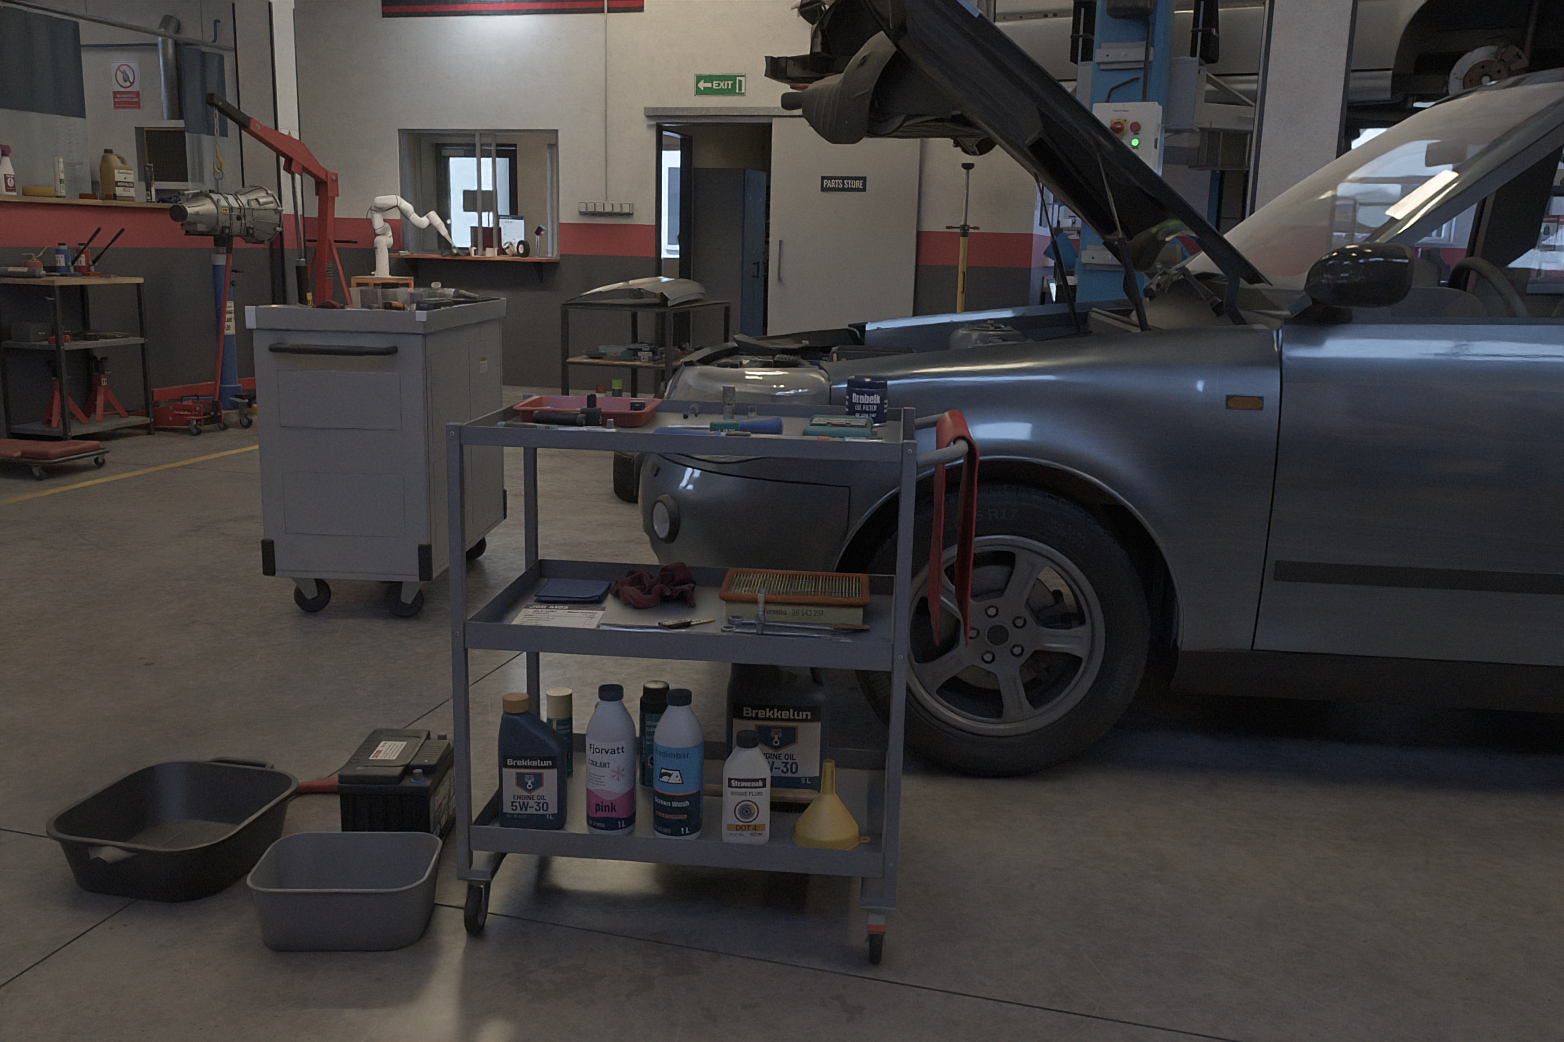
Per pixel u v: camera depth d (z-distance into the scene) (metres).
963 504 2.346
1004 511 2.830
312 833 2.350
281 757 2.985
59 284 6.844
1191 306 3.262
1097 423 2.768
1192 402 2.747
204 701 3.325
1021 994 2.112
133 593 4.288
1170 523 2.779
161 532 5.155
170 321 8.262
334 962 2.153
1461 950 2.283
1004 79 3.344
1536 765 3.133
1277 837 2.708
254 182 9.117
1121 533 3.116
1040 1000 2.097
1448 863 2.611
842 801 2.445
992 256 9.343
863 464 2.832
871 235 9.494
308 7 10.391
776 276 9.737
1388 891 2.489
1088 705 2.904
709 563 3.005
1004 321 4.299
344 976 2.113
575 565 2.573
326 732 3.141
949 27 3.256
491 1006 2.041
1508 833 2.756
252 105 9.010
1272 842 2.684
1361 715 3.444
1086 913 2.376
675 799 2.230
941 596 2.899
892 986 2.126
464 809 2.208
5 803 2.711
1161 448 2.762
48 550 4.824
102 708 3.259
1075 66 6.081
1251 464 2.750
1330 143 4.864
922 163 9.352
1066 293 4.226
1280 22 4.833
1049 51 6.112
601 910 2.342
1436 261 11.337
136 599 4.219
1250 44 5.711
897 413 2.455
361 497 3.954
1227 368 2.748
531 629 2.134
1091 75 5.533
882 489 2.823
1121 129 5.162
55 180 7.391
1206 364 2.754
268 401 3.909
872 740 3.181
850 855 2.160
